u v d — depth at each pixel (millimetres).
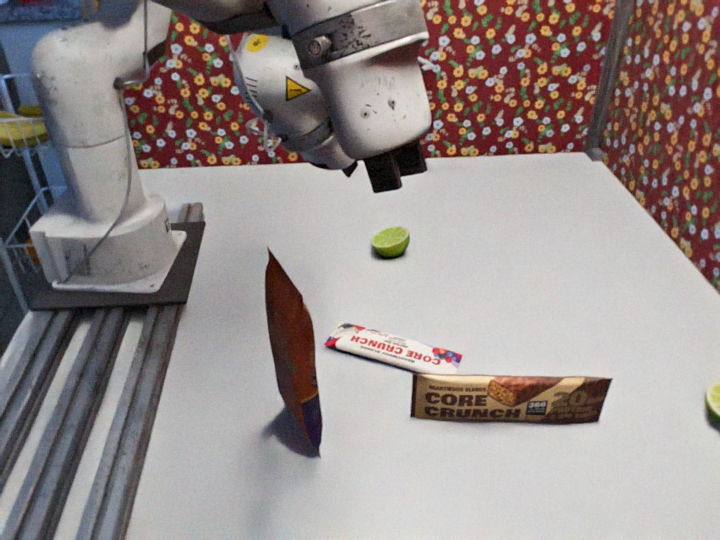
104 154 666
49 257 725
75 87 616
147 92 997
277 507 540
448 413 604
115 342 696
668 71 867
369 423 615
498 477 563
